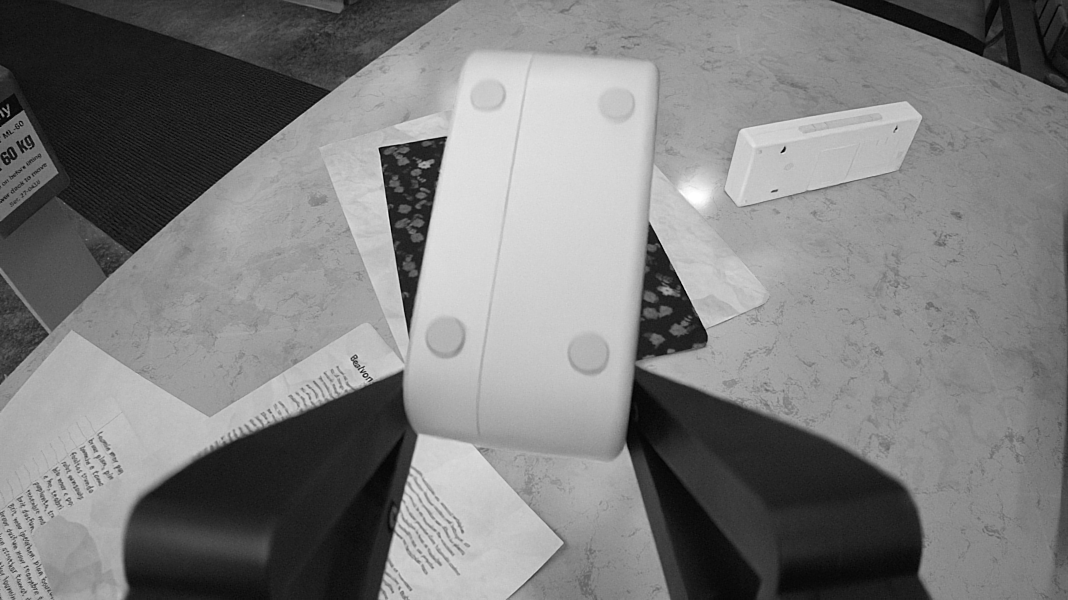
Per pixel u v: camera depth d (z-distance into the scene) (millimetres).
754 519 75
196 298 479
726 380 438
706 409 108
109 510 366
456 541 367
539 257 117
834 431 413
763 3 797
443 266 118
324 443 93
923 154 603
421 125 612
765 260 508
